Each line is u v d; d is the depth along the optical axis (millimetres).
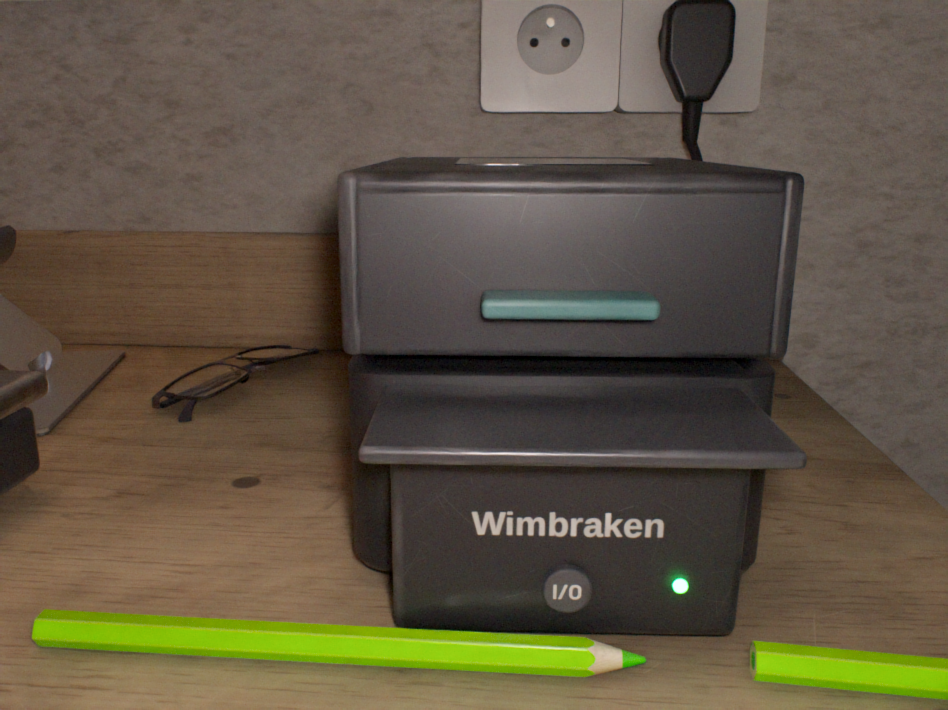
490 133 535
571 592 227
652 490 222
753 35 468
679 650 235
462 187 233
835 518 316
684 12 445
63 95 553
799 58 507
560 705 212
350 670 226
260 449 386
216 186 560
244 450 385
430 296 241
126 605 257
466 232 236
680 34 448
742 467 197
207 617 251
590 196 232
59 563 283
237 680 222
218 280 558
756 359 262
